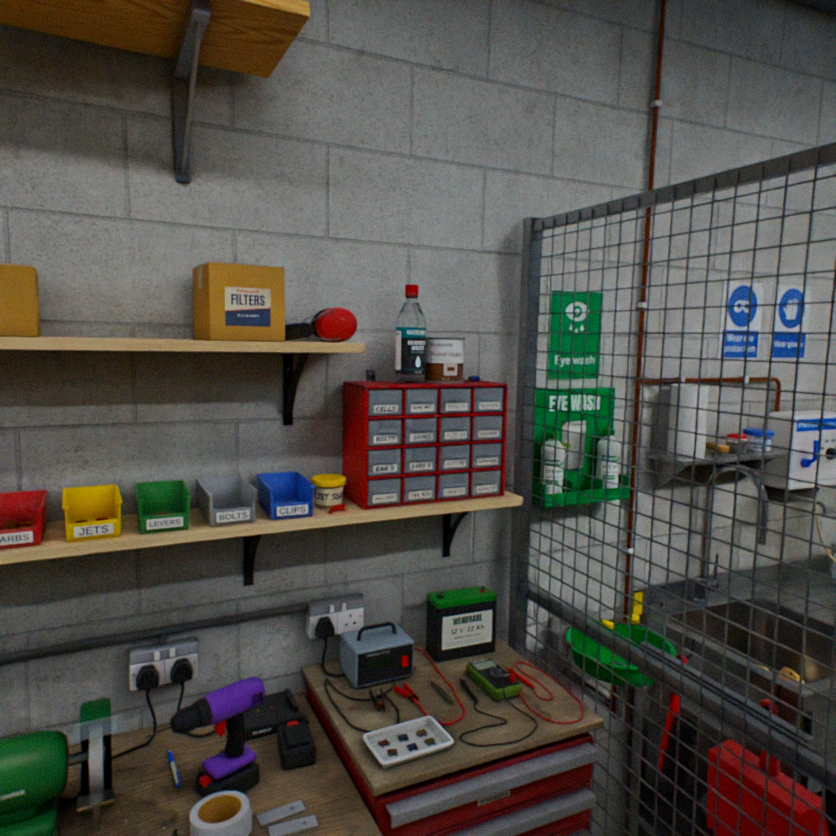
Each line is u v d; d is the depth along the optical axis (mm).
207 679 1654
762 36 2218
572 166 1955
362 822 1304
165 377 1534
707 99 2149
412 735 1457
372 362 1750
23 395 1418
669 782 1553
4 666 1461
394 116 1703
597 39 1943
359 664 1629
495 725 1504
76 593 1505
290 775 1435
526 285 1848
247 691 1377
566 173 1949
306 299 1655
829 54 2363
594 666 1831
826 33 2344
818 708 1744
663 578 2304
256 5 1191
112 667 1555
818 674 2187
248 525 1454
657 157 2088
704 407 2094
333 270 1677
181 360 1544
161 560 1575
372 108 1676
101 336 1468
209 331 1374
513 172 1872
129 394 1505
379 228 1718
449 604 1777
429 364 1691
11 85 1353
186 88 1481
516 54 1835
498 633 2026
